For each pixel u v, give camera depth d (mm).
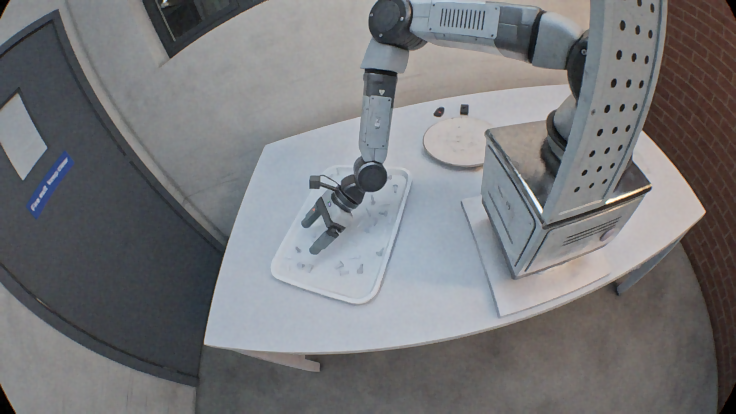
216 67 861
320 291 523
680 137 608
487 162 406
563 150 271
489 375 816
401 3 332
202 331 1248
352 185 534
